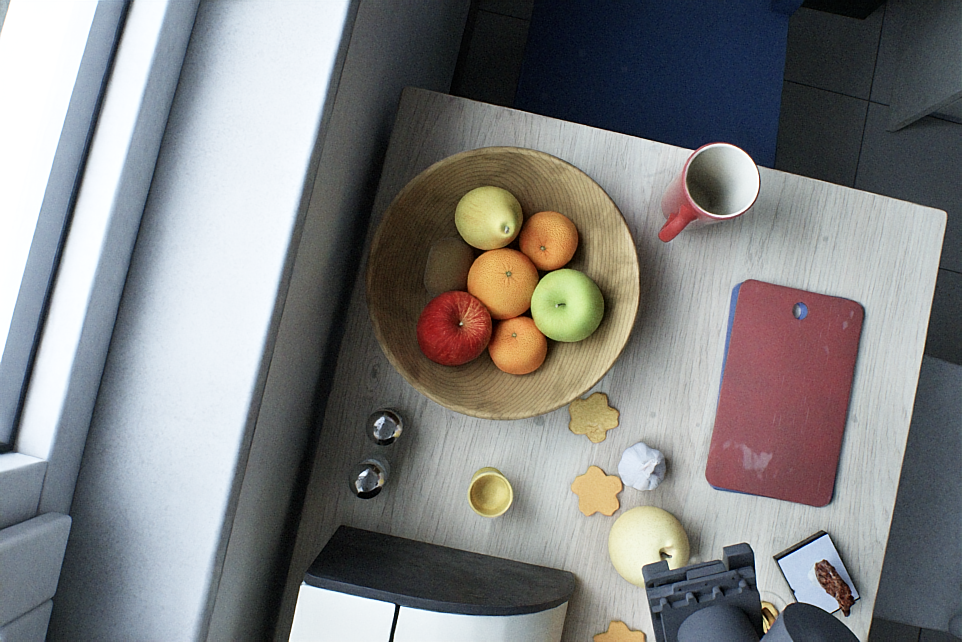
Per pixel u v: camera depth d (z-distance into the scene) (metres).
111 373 0.571
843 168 1.599
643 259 0.828
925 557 1.099
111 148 0.532
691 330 0.825
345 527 0.793
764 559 0.811
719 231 0.832
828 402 0.815
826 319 0.821
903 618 1.092
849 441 0.821
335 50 0.591
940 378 1.116
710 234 0.832
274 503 0.735
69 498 0.557
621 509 0.811
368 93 0.742
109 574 0.562
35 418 0.519
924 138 1.607
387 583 0.640
